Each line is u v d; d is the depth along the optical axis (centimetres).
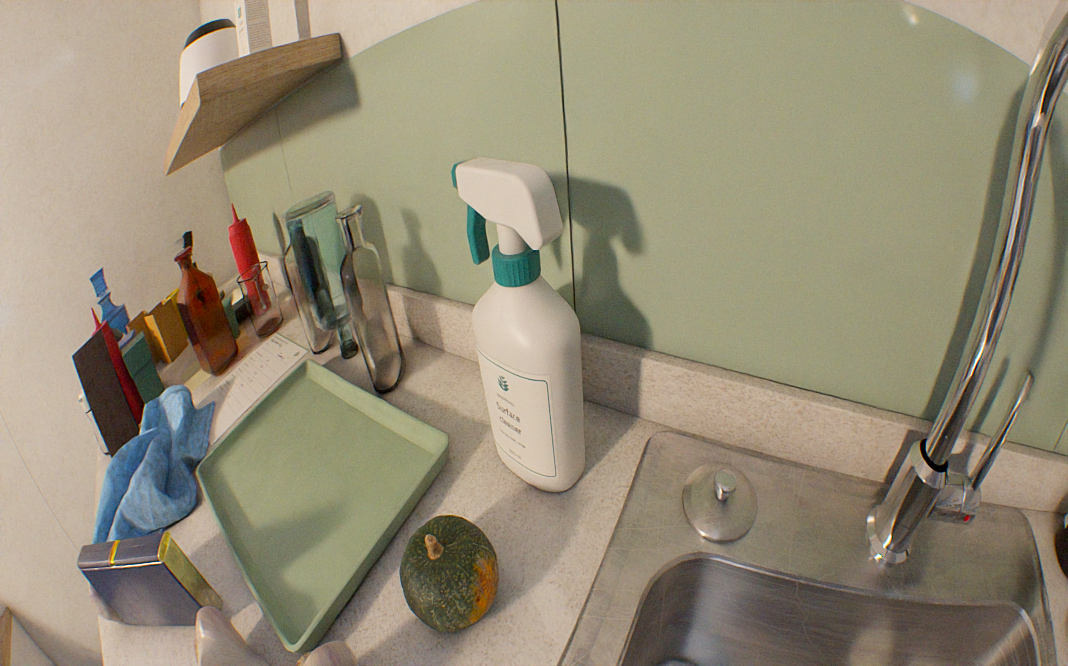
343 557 25.9
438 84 33.3
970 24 9.7
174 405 36.2
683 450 32.6
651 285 31.6
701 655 30.1
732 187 24.8
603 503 29.9
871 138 17.8
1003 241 9.7
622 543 26.5
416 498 30.1
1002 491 16.2
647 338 34.0
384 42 34.1
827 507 24.9
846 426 25.3
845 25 15.8
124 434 33.7
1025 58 7.0
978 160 12.8
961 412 13.8
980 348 12.1
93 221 41.9
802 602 21.8
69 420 36.4
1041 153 5.9
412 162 39.3
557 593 24.4
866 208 19.8
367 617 22.7
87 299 42.6
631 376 35.0
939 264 17.4
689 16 21.1
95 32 27.2
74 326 38.7
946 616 14.4
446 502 31.0
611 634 21.5
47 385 29.2
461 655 21.1
